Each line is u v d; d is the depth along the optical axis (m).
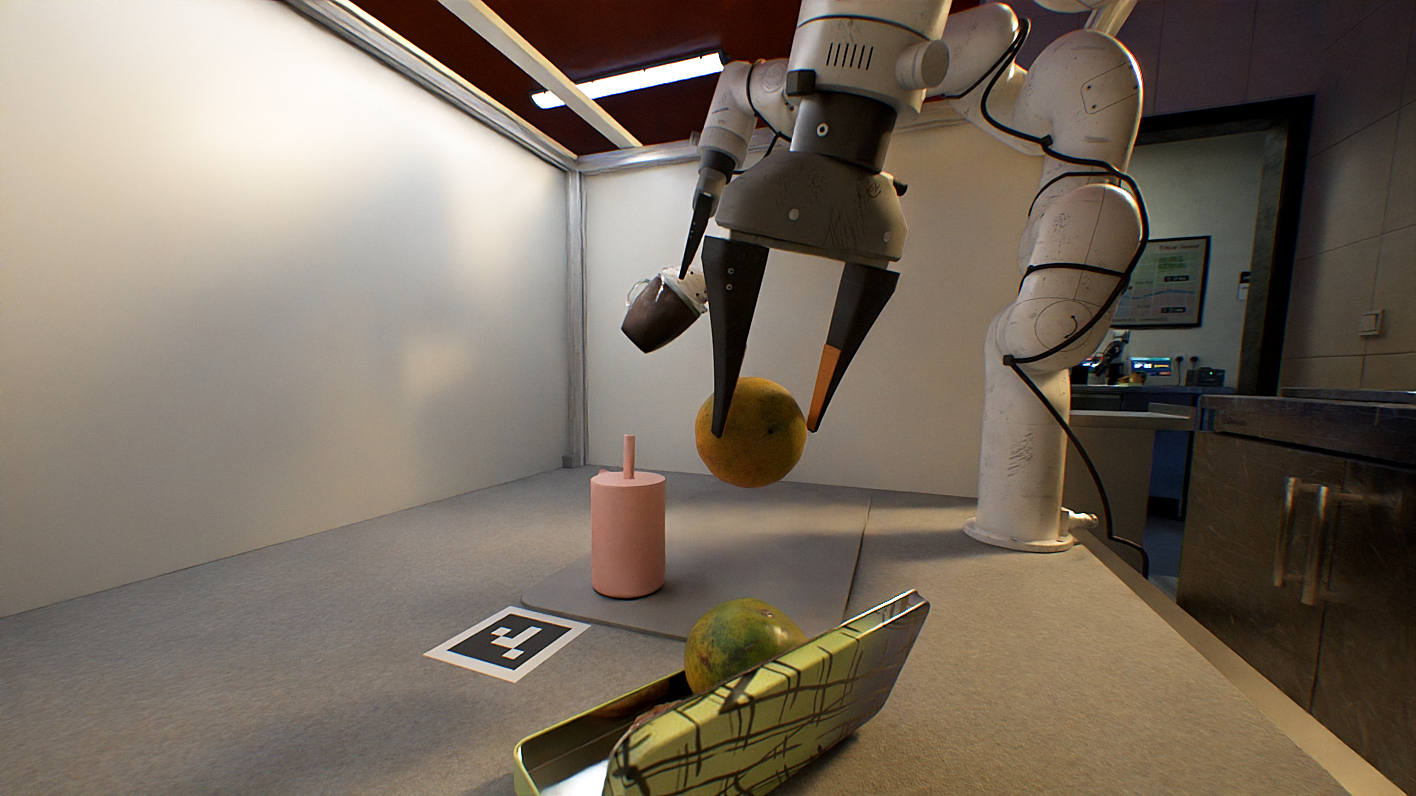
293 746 0.288
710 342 1.050
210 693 0.333
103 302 0.472
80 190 0.456
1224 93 2.195
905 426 0.936
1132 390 3.437
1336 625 1.029
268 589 0.490
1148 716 0.324
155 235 0.503
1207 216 3.696
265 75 0.581
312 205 0.634
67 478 0.457
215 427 0.554
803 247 0.302
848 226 0.293
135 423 0.496
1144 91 2.291
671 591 0.489
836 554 0.597
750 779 0.227
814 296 0.970
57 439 0.451
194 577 0.515
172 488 0.524
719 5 2.841
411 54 0.723
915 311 0.913
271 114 0.589
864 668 0.258
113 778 0.264
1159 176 3.774
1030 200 0.838
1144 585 0.538
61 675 0.350
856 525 0.714
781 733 0.227
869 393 0.952
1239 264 3.657
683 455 1.094
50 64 0.437
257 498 0.594
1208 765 0.284
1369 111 1.837
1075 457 2.089
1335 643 1.029
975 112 0.735
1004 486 0.650
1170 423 1.979
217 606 0.454
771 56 3.289
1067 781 0.271
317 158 0.637
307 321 0.635
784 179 0.264
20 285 0.428
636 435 1.128
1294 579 1.103
